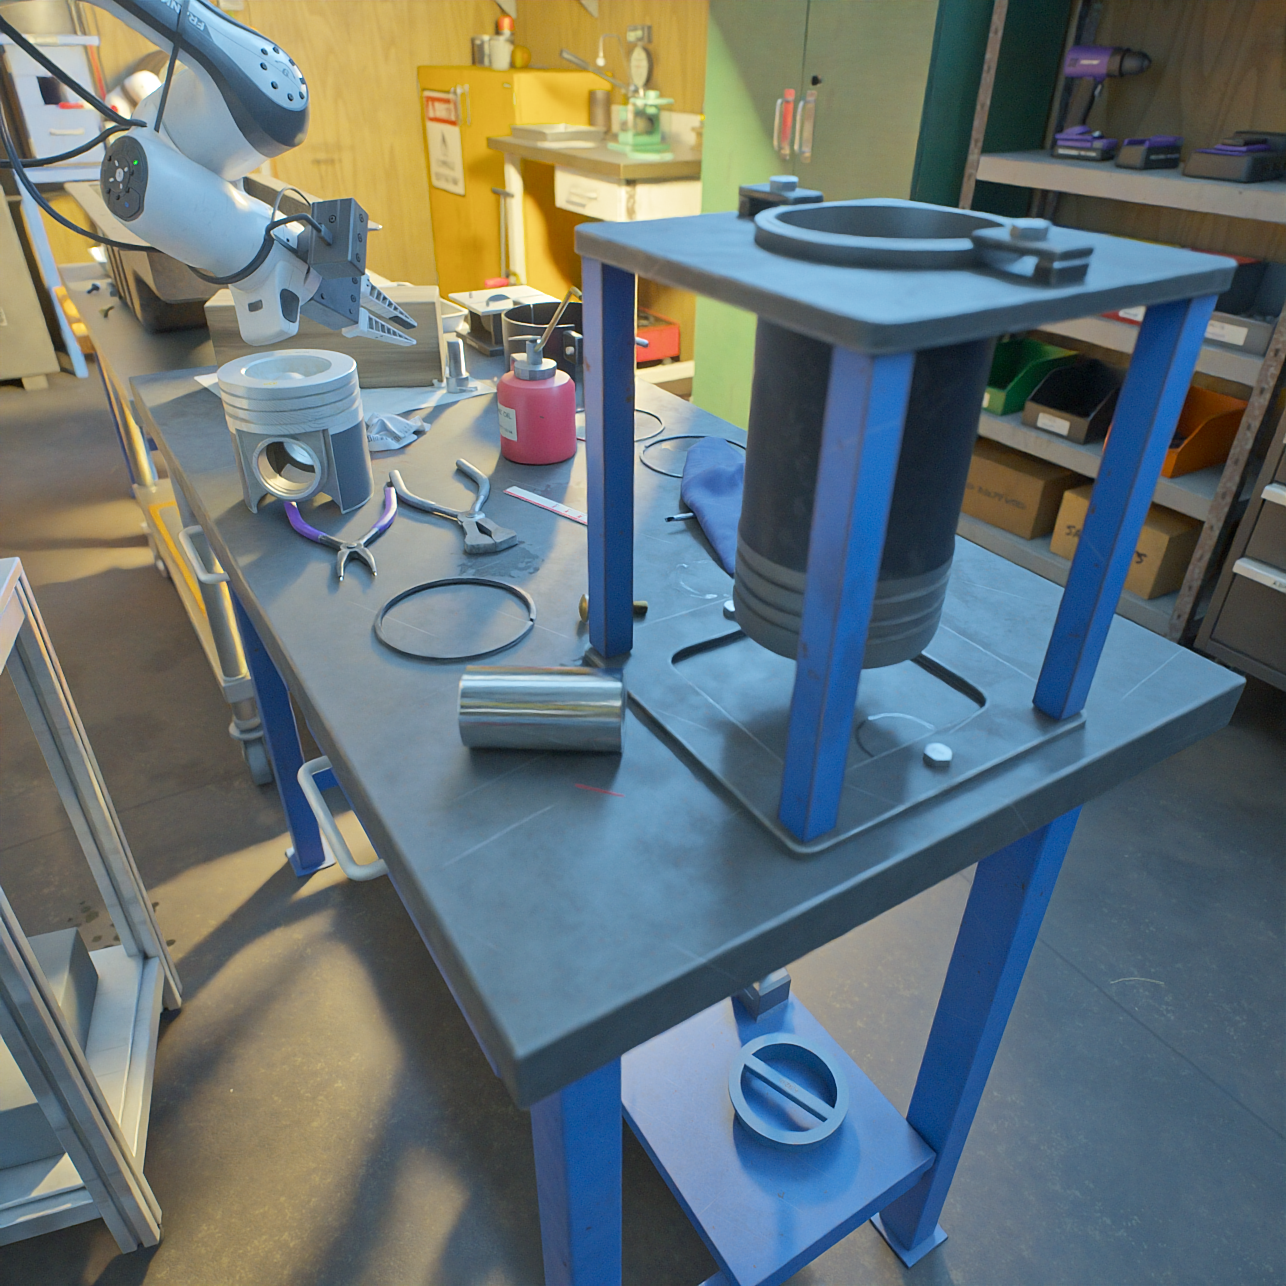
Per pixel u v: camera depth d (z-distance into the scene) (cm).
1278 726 209.4
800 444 53.9
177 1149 127.3
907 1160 104.9
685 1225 120.0
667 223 57.3
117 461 329.1
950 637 73.6
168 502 235.4
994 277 45.4
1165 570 229.1
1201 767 197.2
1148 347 52.2
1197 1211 122.2
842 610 46.2
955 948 93.5
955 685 69.5
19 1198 107.2
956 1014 96.2
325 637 73.9
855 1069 114.1
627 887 52.6
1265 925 162.0
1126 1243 118.8
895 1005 147.7
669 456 106.7
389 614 77.0
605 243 53.3
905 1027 144.4
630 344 58.9
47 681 110.9
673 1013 49.3
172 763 194.2
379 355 123.0
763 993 116.8
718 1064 114.5
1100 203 247.4
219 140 88.0
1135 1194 123.9
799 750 52.0
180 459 104.2
